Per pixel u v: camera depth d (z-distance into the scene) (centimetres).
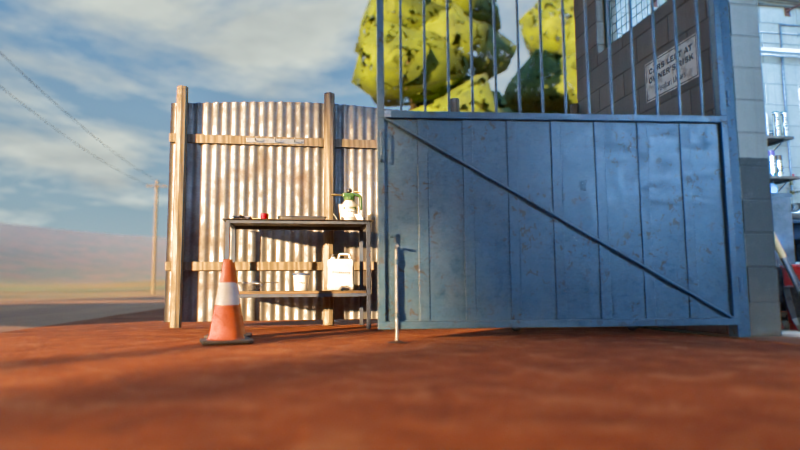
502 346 311.1
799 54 577.3
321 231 518.6
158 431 128.5
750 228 360.3
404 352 285.0
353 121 531.7
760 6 590.9
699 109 399.6
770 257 360.4
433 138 349.5
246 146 514.7
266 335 399.1
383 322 333.6
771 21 591.1
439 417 140.2
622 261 350.4
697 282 351.7
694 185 358.7
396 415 142.8
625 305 347.8
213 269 496.9
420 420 137.2
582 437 120.6
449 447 113.6
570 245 349.1
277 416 142.7
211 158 510.0
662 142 360.0
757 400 158.8
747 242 358.9
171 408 153.5
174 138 502.9
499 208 348.1
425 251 341.4
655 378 198.2
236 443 117.8
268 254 508.6
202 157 508.8
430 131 349.8
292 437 122.3
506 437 121.0
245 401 162.3
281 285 507.1
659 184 357.1
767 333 354.9
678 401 158.0
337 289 464.7
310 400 163.0
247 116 517.7
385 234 341.4
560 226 349.0
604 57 522.0
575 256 348.6
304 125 525.9
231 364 243.9
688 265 352.4
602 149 355.9
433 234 343.6
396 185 344.9
